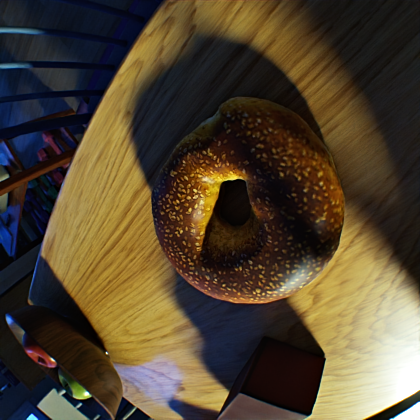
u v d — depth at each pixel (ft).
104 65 1.546
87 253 0.773
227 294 0.454
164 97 0.463
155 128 0.497
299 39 0.338
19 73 4.197
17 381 3.116
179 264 0.473
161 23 0.405
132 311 0.803
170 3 0.383
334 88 0.348
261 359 0.544
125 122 0.519
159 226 0.467
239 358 0.688
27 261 4.288
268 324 0.586
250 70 0.387
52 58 3.689
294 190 0.350
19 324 0.814
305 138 0.341
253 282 0.419
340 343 0.526
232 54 0.386
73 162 0.635
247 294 0.436
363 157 0.369
